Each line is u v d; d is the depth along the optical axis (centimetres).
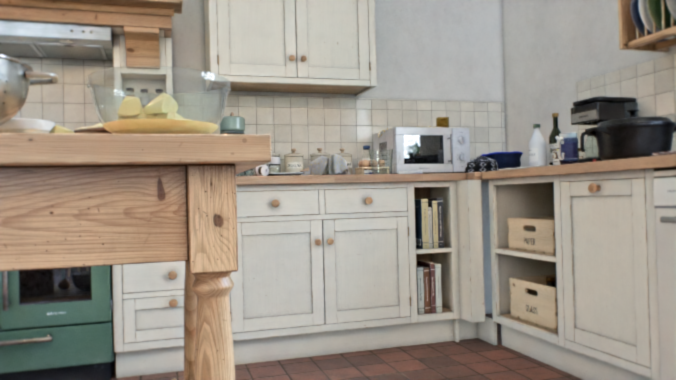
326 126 343.8
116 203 85.1
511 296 286.0
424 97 364.1
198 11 323.9
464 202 297.4
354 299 287.9
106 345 249.3
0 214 80.6
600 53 297.1
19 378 245.1
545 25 338.9
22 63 88.3
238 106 328.6
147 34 274.7
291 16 305.7
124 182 85.5
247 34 299.5
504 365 261.9
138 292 257.7
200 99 322.5
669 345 190.6
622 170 209.3
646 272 200.4
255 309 273.2
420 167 316.8
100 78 307.4
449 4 370.4
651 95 265.7
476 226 294.8
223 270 88.4
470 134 372.2
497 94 379.7
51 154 78.0
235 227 89.0
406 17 361.4
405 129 314.6
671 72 255.0
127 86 296.6
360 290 288.9
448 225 310.9
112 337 254.4
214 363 88.4
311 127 341.1
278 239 277.1
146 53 283.5
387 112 355.5
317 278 281.6
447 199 311.3
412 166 315.4
